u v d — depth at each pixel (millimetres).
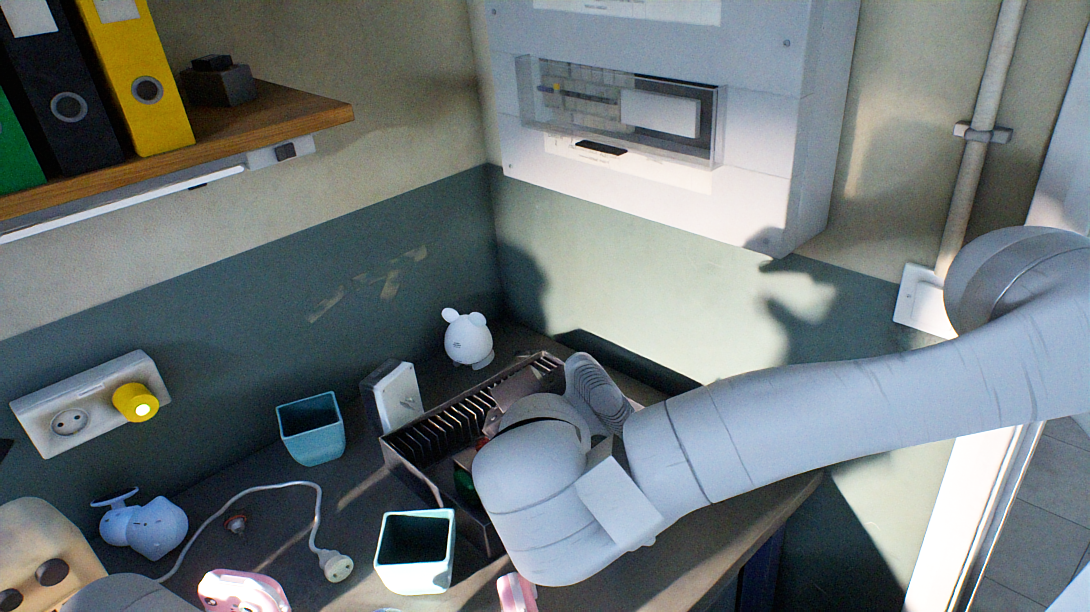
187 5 892
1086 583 894
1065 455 2192
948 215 781
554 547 428
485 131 1281
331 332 1213
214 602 859
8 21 579
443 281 1347
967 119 740
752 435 409
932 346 390
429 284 1326
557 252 1294
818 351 997
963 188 751
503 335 1440
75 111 644
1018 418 393
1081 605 869
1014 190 739
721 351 1124
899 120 786
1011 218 753
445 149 1243
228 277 1053
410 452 1094
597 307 1286
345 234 1164
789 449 408
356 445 1186
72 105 641
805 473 1076
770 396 413
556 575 432
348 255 1182
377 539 1015
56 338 922
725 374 1141
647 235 1123
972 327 426
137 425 1036
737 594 1381
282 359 1165
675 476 416
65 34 608
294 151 779
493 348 1403
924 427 396
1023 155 719
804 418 404
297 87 1024
